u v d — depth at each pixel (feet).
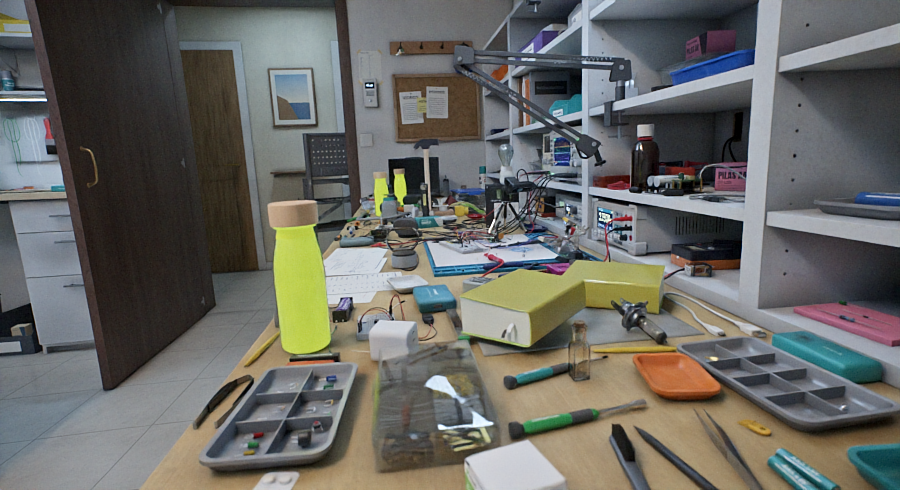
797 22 1.942
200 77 13.792
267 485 1.199
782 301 2.156
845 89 2.023
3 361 8.519
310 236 1.987
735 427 1.371
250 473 1.252
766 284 2.129
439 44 10.481
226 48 13.797
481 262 3.553
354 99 10.476
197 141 14.066
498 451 1.078
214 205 14.434
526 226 5.273
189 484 1.220
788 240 2.107
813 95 2.006
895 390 1.551
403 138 10.723
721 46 3.343
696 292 2.581
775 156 2.029
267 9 13.832
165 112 9.366
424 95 10.631
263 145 14.440
